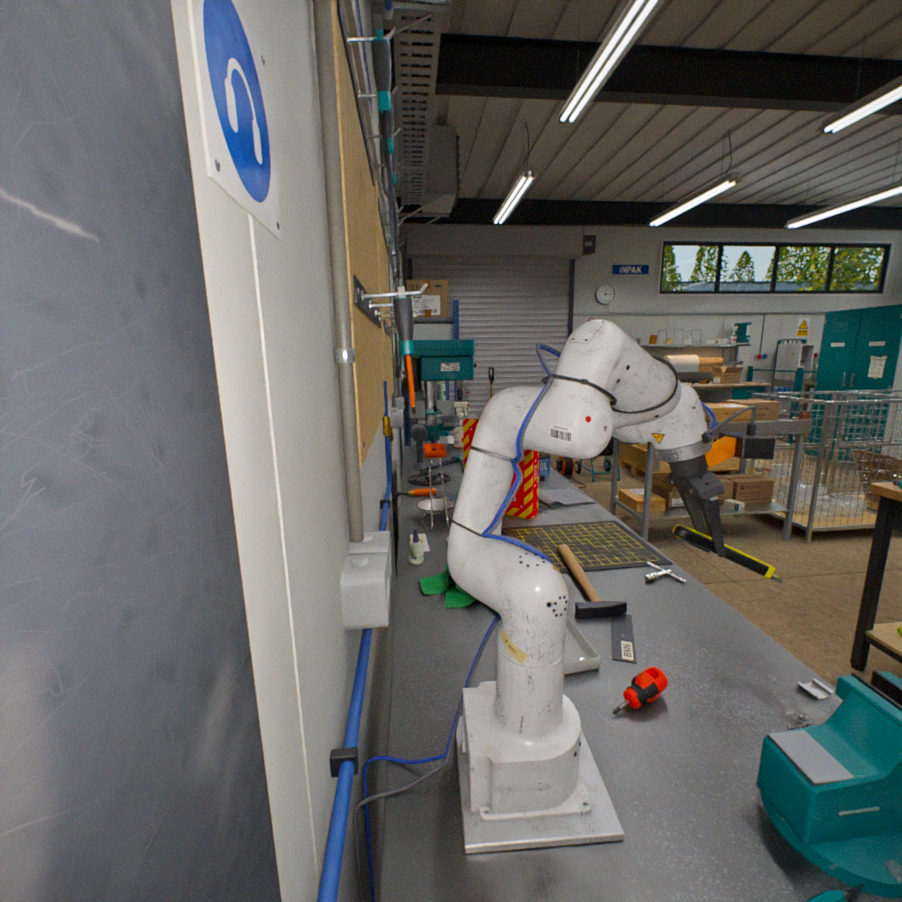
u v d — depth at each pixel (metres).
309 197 0.446
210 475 0.196
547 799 0.497
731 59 3.360
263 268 0.293
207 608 0.189
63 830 0.110
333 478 0.523
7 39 0.102
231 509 0.218
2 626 0.096
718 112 4.151
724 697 0.681
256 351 0.274
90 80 0.129
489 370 6.786
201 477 0.188
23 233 0.105
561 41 3.158
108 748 0.126
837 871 0.445
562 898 0.433
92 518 0.124
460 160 5.090
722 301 7.174
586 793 0.519
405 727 0.635
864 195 5.063
